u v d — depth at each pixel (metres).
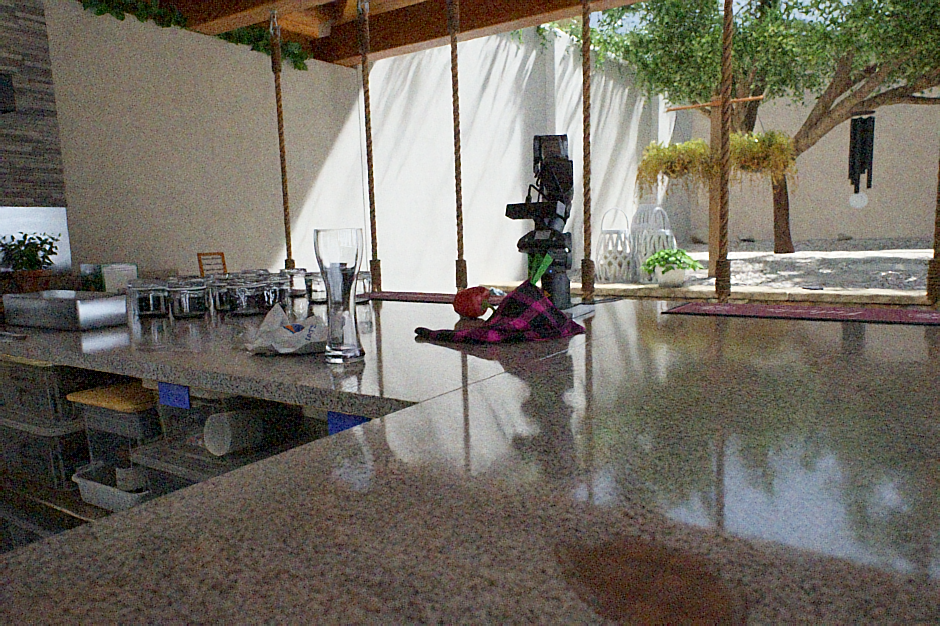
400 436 0.729
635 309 1.719
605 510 0.526
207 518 0.536
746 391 0.874
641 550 0.460
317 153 3.823
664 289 4.371
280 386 1.018
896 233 7.994
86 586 0.440
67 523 1.526
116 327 1.692
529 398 0.871
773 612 0.386
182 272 3.187
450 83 4.789
